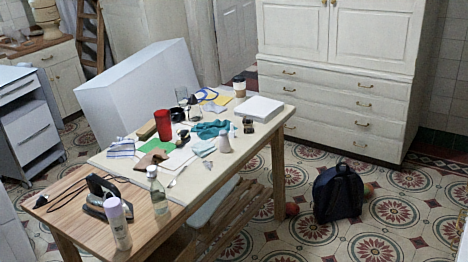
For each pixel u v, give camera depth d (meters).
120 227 1.317
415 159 3.041
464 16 2.649
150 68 3.189
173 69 3.479
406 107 2.590
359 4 2.490
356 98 2.768
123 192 1.658
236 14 4.550
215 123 2.038
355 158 3.098
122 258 1.339
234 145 1.895
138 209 1.555
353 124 2.879
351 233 2.428
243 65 4.915
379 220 2.505
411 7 2.322
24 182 3.072
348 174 2.363
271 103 2.172
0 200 2.141
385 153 2.835
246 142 1.910
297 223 2.541
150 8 3.669
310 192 2.799
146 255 1.526
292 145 3.357
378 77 2.594
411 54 2.445
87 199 1.542
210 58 4.364
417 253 2.254
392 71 2.564
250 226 2.552
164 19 3.848
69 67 3.875
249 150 1.864
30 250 2.356
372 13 2.477
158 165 1.796
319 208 2.445
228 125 2.024
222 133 1.794
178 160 1.819
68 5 4.264
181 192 1.611
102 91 2.789
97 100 2.855
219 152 1.851
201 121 2.136
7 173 3.105
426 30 2.492
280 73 3.049
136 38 3.873
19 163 2.965
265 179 2.973
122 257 1.342
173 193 1.610
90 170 1.824
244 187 2.570
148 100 3.147
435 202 2.608
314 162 3.114
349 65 2.720
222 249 2.120
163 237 1.591
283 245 2.388
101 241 1.417
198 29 4.102
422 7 2.288
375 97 2.685
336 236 2.417
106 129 2.976
